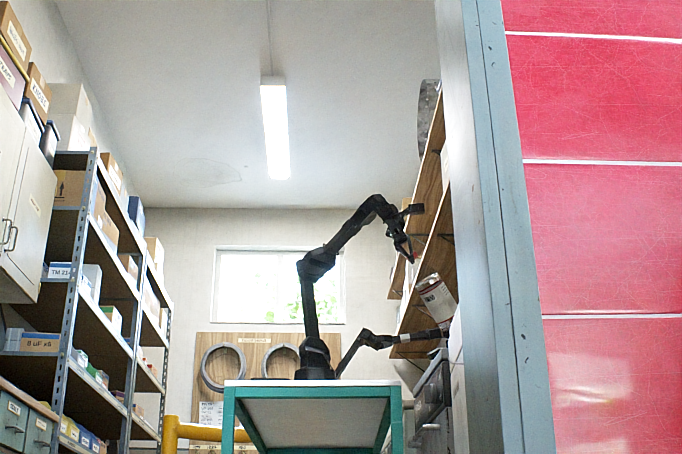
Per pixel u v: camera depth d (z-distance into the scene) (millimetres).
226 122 5357
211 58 4700
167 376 5352
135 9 4277
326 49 4636
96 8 4260
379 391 1990
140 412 4624
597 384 813
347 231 2303
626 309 852
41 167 3232
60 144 3600
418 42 4581
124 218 4137
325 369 2197
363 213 2273
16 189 2958
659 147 951
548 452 773
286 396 1982
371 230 6533
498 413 800
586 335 837
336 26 4443
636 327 843
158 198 6393
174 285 6240
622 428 792
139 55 4658
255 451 5662
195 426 3753
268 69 4811
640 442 786
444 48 1169
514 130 945
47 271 3681
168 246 6390
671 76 1002
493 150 931
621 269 874
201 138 5544
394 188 6272
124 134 5479
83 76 4770
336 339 6075
